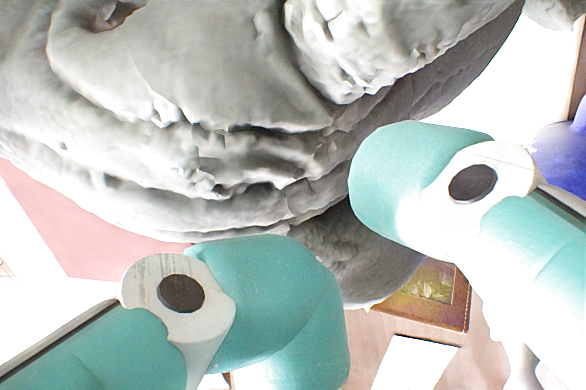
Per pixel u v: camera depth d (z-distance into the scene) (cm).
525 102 35.0
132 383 5.3
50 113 13.1
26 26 13.6
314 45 12.8
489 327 53.8
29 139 14.0
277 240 7.7
